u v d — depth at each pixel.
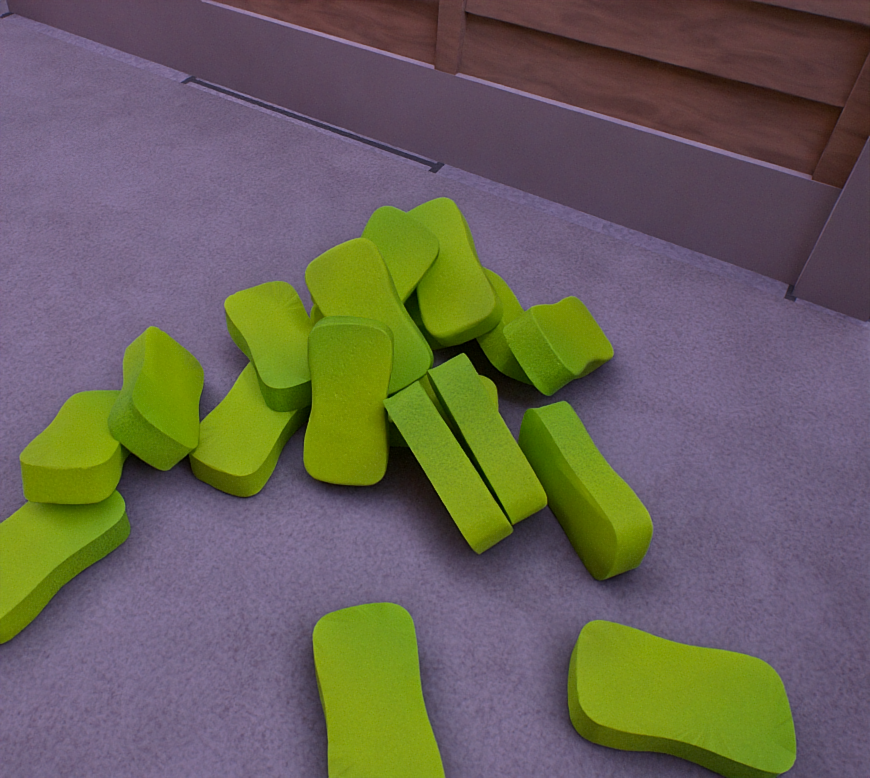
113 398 0.921
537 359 0.882
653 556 0.822
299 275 1.158
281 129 1.470
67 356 1.037
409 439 0.802
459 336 0.947
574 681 0.692
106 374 1.013
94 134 1.457
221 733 0.696
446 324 0.941
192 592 0.793
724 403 0.976
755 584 0.799
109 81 1.614
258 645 0.754
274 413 0.909
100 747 0.688
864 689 0.723
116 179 1.347
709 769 0.674
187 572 0.810
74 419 0.868
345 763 0.638
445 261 0.968
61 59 1.689
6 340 1.059
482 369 1.019
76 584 0.800
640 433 0.942
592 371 1.016
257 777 0.670
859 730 0.697
